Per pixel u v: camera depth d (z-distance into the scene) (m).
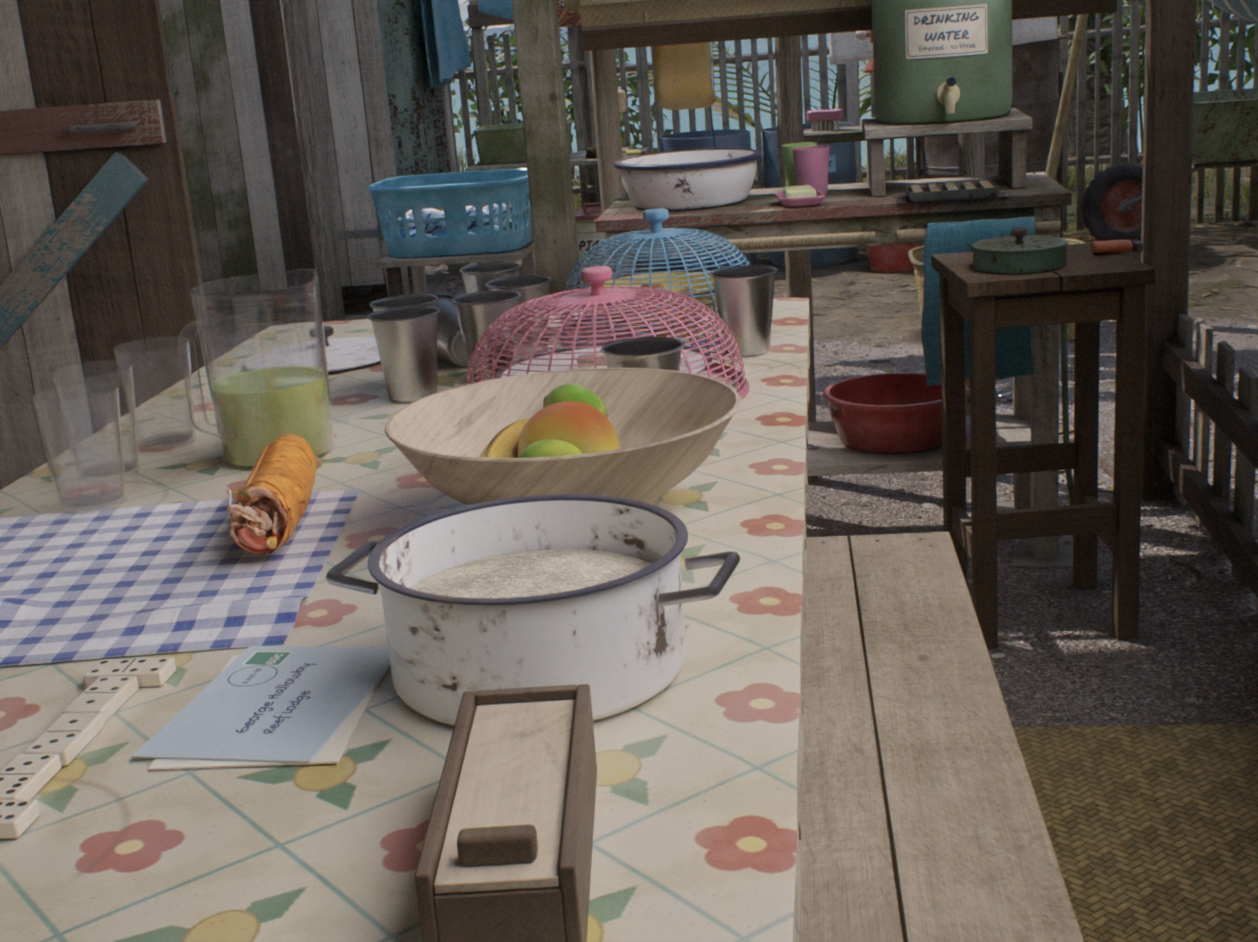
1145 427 3.615
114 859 0.834
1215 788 2.353
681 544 0.980
